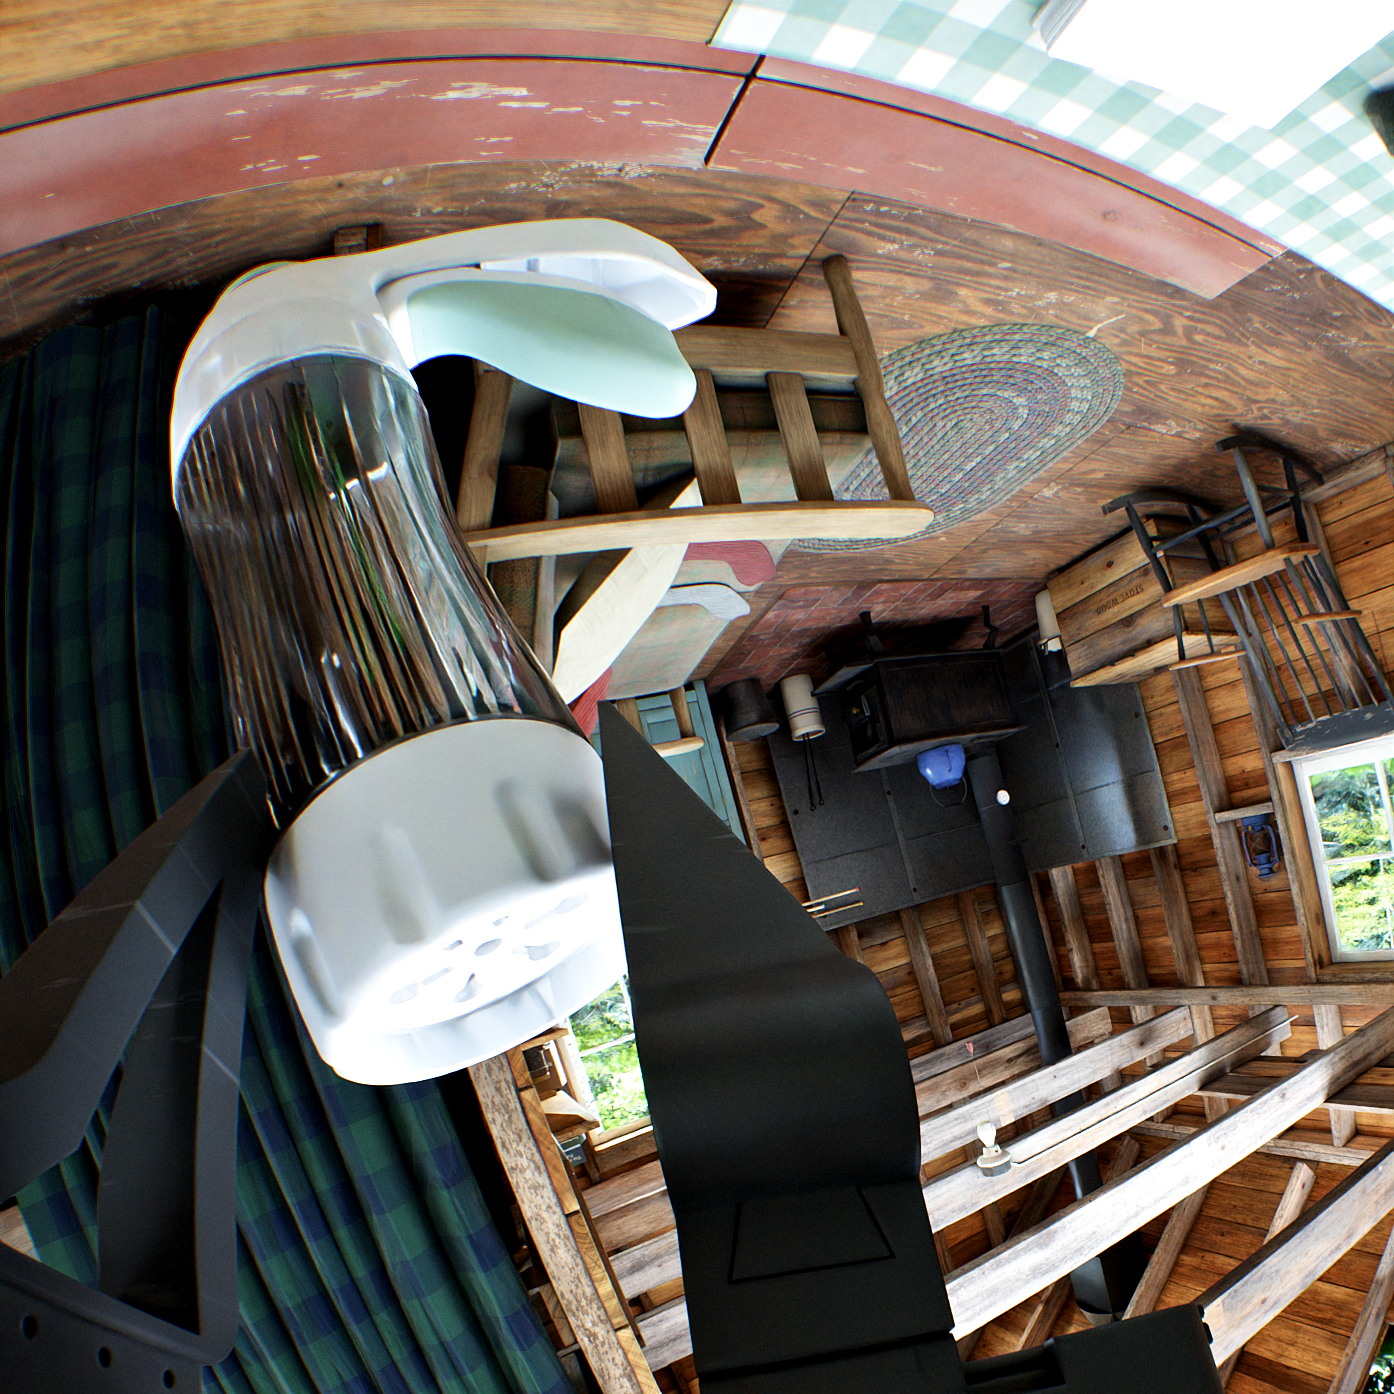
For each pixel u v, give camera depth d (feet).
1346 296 4.671
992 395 5.719
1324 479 8.498
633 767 0.294
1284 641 10.382
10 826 1.760
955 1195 8.779
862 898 14.426
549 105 1.184
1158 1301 13.449
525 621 3.133
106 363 1.567
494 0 0.454
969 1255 16.594
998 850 12.556
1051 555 10.048
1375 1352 10.258
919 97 1.540
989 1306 6.609
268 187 1.557
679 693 7.682
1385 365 5.815
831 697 13.927
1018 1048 14.173
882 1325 0.191
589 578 3.511
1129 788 12.949
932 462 6.710
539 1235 2.986
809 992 0.205
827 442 3.938
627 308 0.463
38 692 1.723
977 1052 15.801
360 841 0.283
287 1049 2.480
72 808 1.876
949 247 3.765
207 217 1.496
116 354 1.578
